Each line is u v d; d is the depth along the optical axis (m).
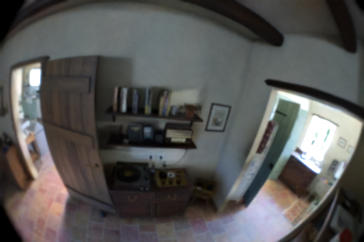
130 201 1.208
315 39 0.560
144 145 1.196
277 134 1.712
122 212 1.249
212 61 1.316
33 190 0.731
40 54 0.565
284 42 0.896
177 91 1.331
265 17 0.739
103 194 1.172
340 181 0.378
